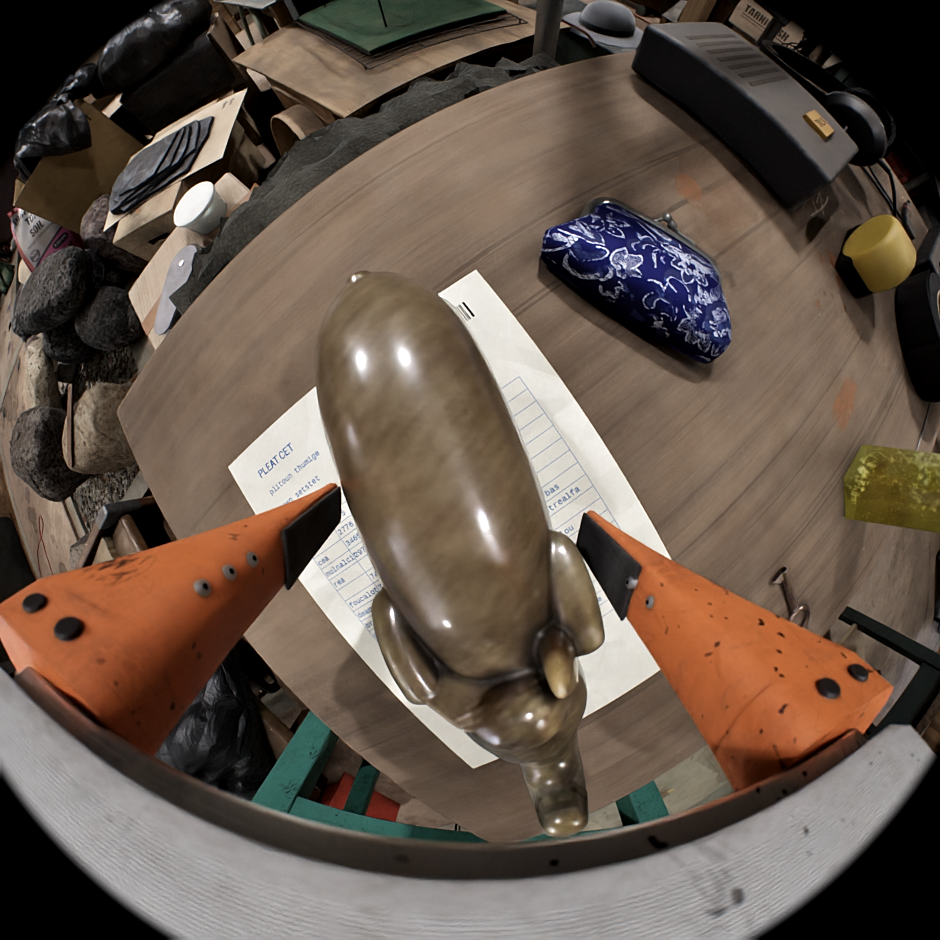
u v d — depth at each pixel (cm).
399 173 16.2
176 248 57.6
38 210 42.2
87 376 111.9
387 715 18.5
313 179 23.7
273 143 97.4
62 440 81.2
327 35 44.1
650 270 13.3
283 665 18.7
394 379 8.0
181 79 47.7
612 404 16.6
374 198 16.4
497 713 7.9
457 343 8.7
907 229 7.4
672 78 12.2
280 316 17.2
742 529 16.6
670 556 16.9
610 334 16.3
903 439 15.0
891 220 8.1
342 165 24.0
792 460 16.1
